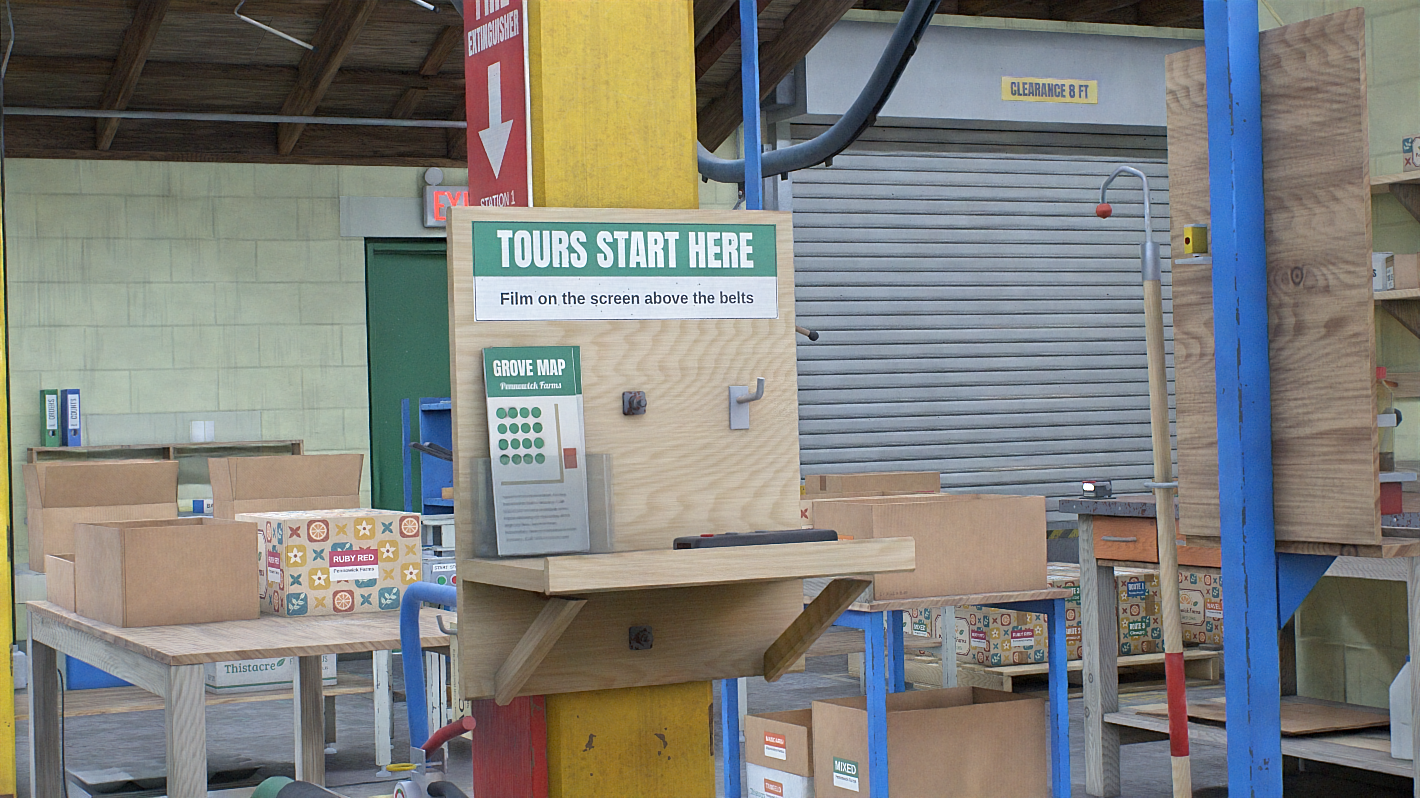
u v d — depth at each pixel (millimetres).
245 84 10742
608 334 2341
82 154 10577
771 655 2393
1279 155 3487
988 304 12644
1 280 6625
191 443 10584
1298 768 6929
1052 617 4928
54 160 10532
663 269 2369
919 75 12006
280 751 8050
